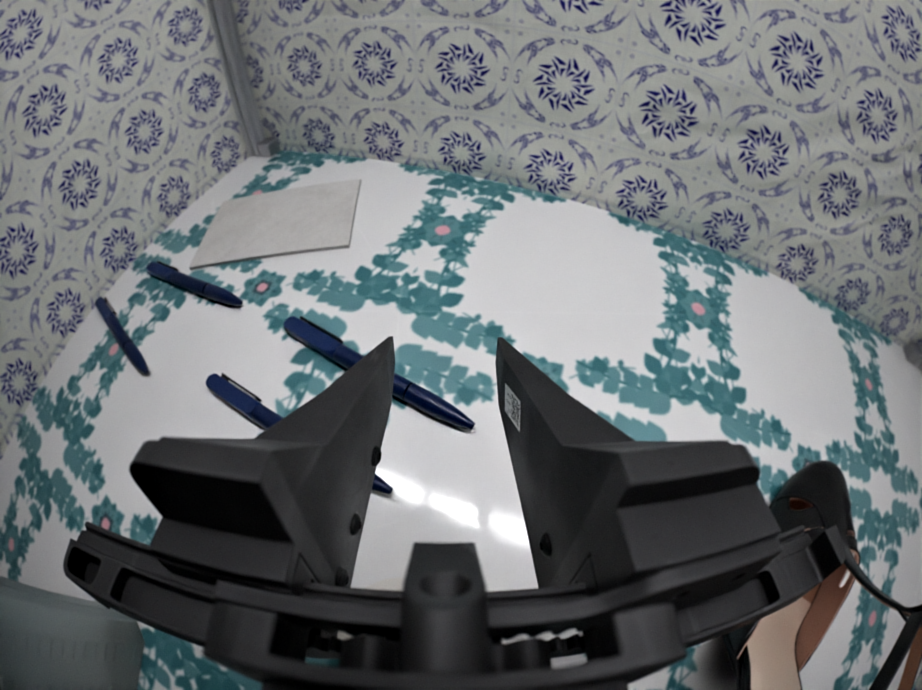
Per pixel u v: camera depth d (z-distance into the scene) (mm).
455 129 314
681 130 233
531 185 332
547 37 220
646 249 291
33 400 206
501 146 312
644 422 206
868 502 153
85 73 163
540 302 257
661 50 193
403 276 272
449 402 216
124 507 170
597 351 234
